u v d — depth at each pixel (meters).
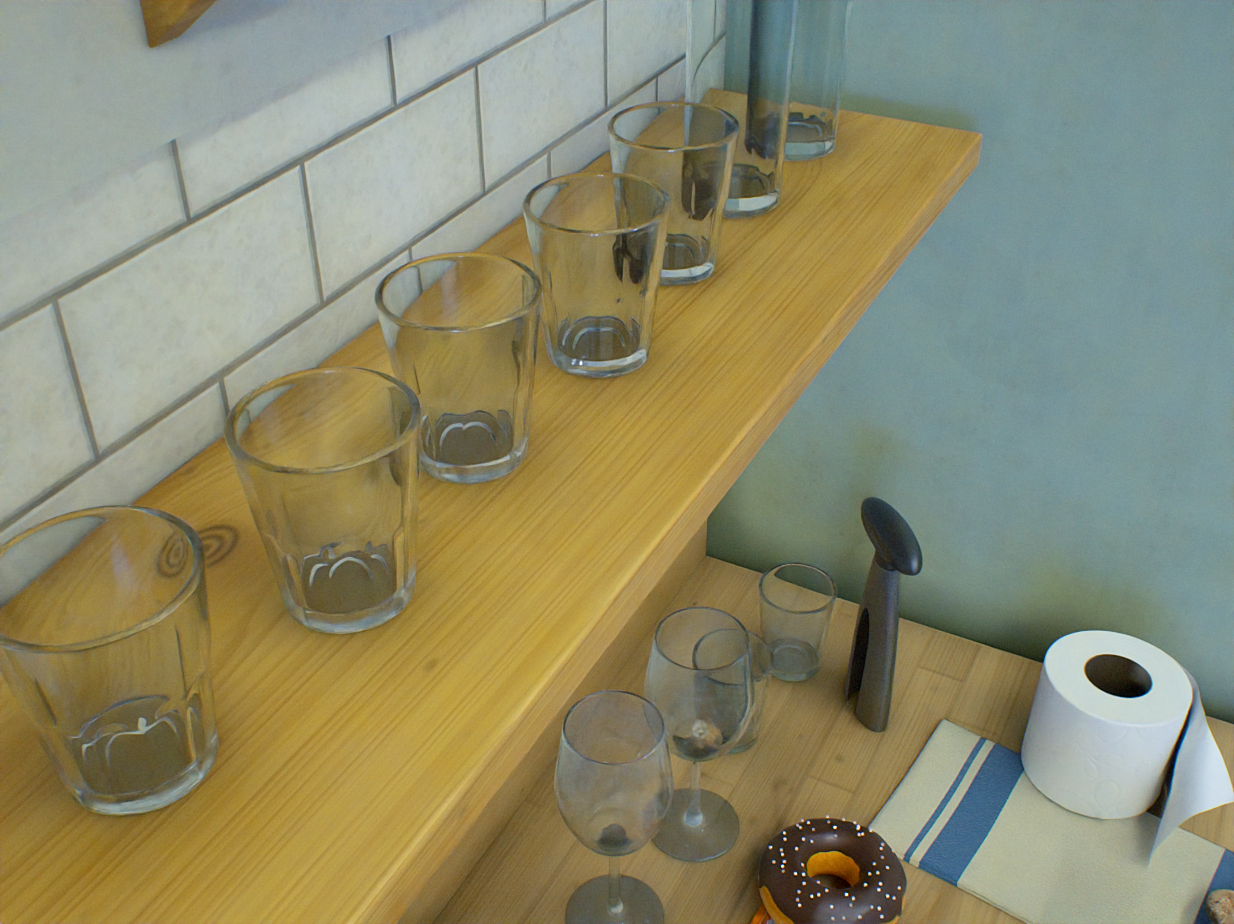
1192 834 1.001
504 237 0.797
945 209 1.012
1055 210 0.972
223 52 0.567
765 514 1.252
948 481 1.136
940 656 1.163
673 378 0.664
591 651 0.523
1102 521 1.084
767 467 1.222
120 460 0.577
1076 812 1.013
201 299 0.595
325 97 0.634
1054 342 1.025
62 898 0.416
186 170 0.566
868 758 1.069
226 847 0.432
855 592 1.248
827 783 1.048
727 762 1.067
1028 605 1.162
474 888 0.972
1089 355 1.016
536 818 1.023
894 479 1.161
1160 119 0.905
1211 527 1.041
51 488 0.546
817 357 0.699
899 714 1.107
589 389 0.656
